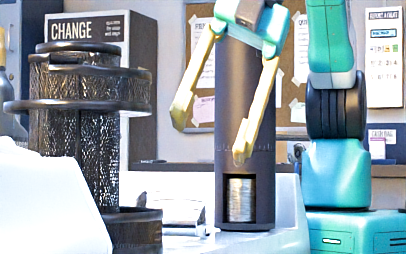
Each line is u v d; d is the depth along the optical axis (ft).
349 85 5.798
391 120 13.368
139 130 14.034
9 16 14.153
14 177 2.610
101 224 3.019
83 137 3.531
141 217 3.469
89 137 3.538
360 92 5.820
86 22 13.929
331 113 5.854
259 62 5.010
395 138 12.868
